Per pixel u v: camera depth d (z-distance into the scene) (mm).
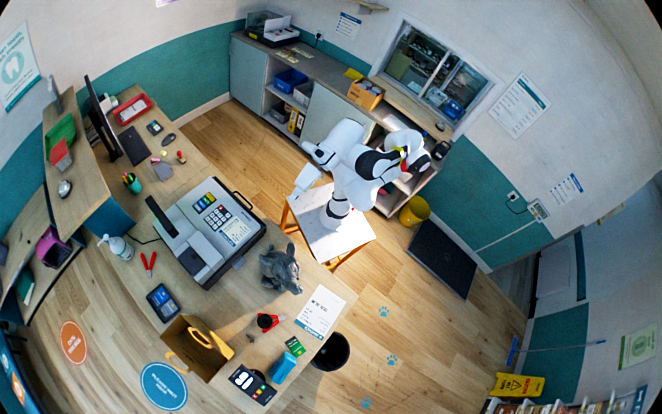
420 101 1676
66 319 903
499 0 741
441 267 2083
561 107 896
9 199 498
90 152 636
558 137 1028
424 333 1779
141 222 890
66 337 828
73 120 656
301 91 2054
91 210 565
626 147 566
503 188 1597
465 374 1650
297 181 635
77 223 517
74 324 928
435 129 1552
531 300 2320
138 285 765
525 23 733
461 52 1167
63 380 592
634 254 830
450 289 2011
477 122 1438
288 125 2234
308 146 659
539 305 2114
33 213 720
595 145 805
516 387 1361
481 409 1466
